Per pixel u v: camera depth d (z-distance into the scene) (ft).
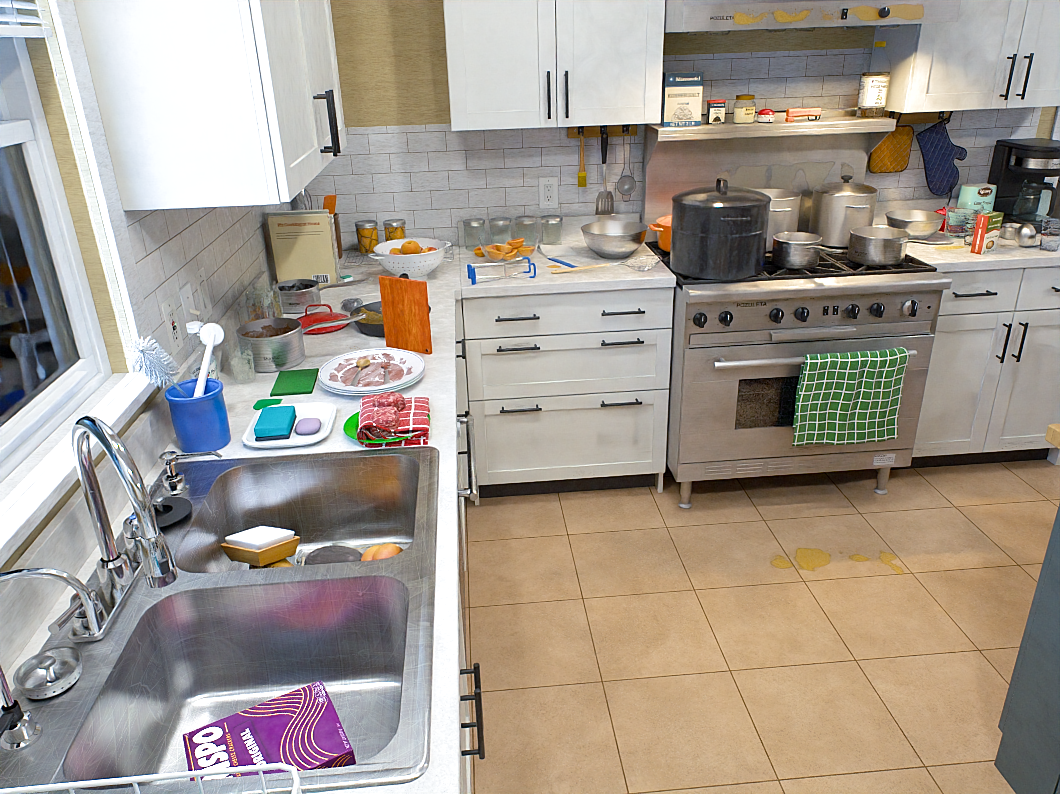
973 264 9.506
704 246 8.950
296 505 5.496
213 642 4.256
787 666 7.661
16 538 3.654
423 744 3.167
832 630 8.102
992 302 9.795
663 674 7.609
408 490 5.491
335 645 4.330
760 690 7.392
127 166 5.195
